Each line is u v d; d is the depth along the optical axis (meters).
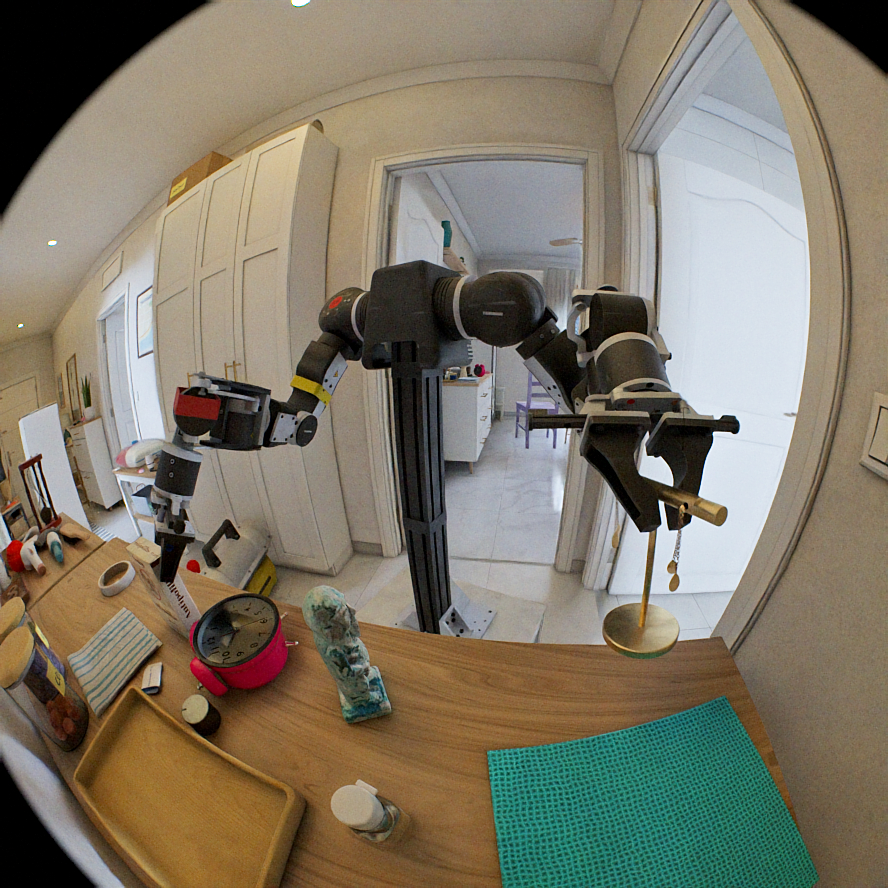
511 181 1.964
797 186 0.684
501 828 0.157
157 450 1.479
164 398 1.163
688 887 0.080
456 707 0.269
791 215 0.680
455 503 2.415
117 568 0.315
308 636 0.326
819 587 0.257
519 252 4.117
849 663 0.176
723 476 1.228
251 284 0.932
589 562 1.534
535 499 2.520
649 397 0.207
